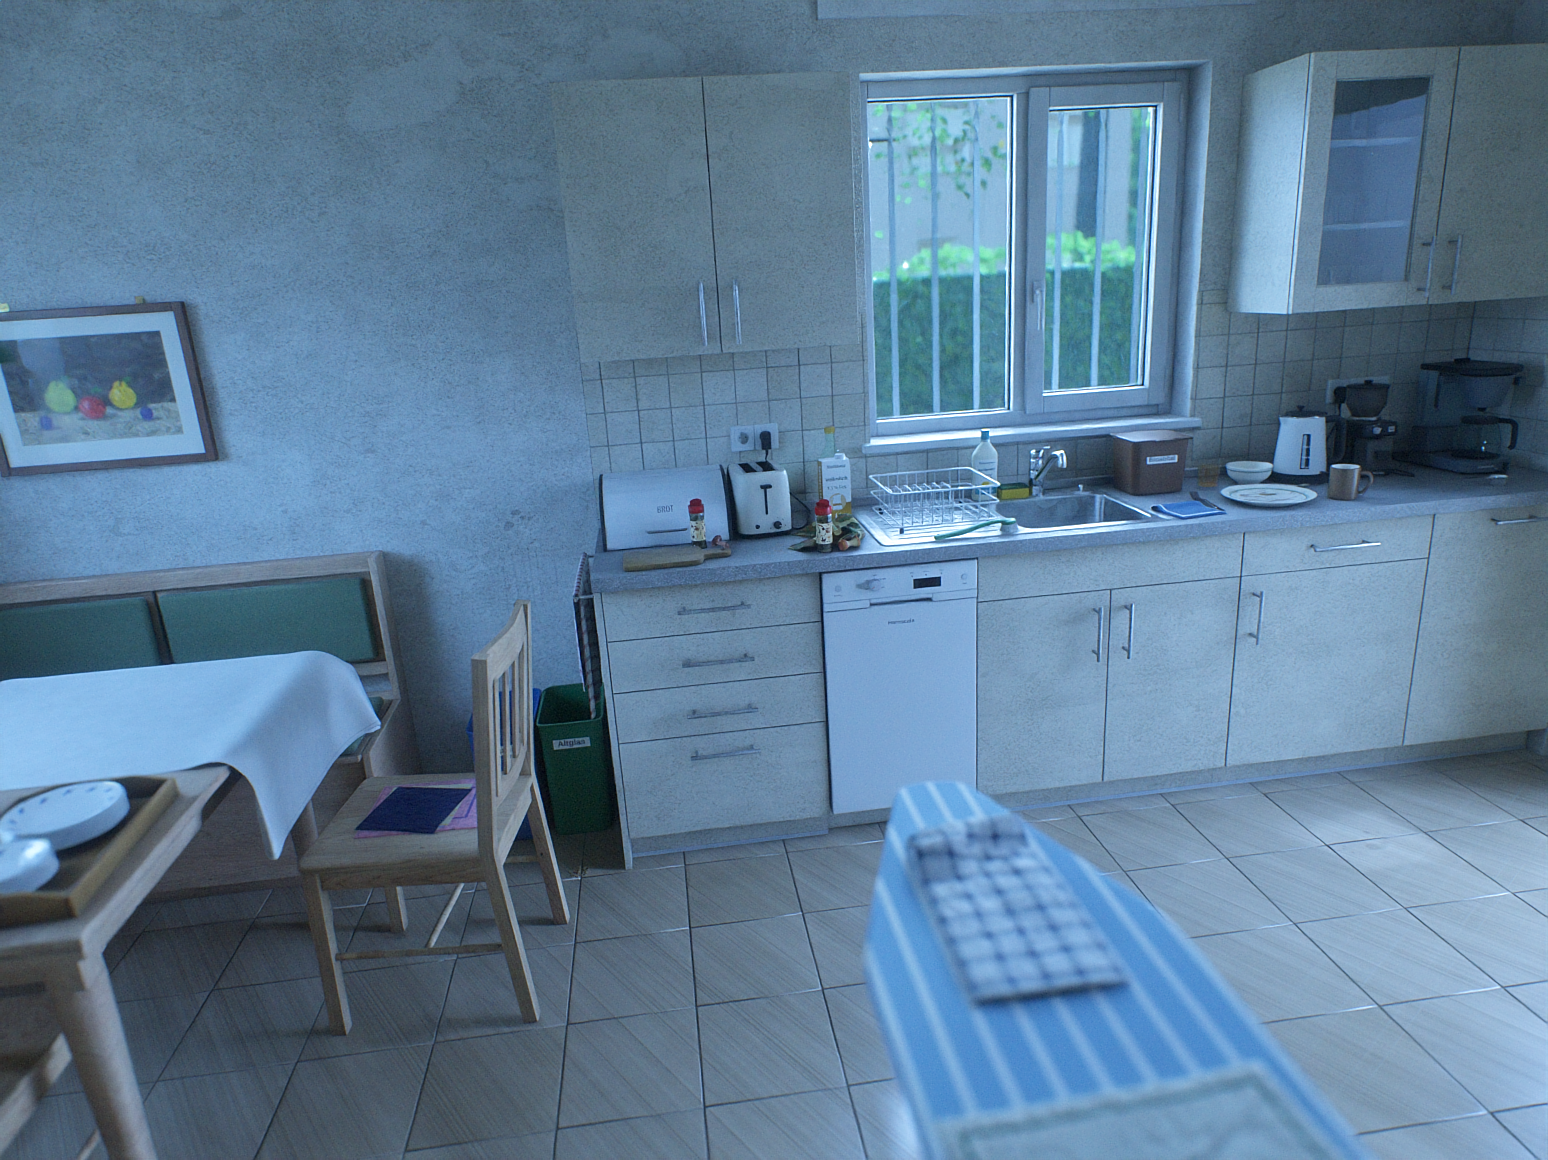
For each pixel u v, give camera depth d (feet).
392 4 8.885
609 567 8.918
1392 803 9.911
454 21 8.984
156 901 9.519
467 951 7.489
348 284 9.491
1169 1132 2.927
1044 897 3.994
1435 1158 6.052
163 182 9.051
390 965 8.418
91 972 5.348
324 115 9.064
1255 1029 3.296
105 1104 5.522
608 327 8.833
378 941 8.745
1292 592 9.663
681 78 8.340
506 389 9.950
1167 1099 3.042
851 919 8.645
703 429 10.315
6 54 8.621
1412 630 9.960
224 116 8.964
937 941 3.826
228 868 9.413
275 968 8.470
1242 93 10.027
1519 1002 7.247
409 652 10.587
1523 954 7.721
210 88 8.889
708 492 9.619
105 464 9.581
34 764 6.856
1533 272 9.803
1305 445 10.311
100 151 8.918
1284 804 10.013
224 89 8.905
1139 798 10.293
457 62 9.080
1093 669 9.623
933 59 9.588
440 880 7.309
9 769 6.802
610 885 9.357
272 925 9.066
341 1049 7.499
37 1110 7.093
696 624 8.974
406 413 9.893
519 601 7.990
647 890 9.244
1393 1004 7.310
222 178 9.102
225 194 9.142
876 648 9.228
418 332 9.693
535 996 7.688
